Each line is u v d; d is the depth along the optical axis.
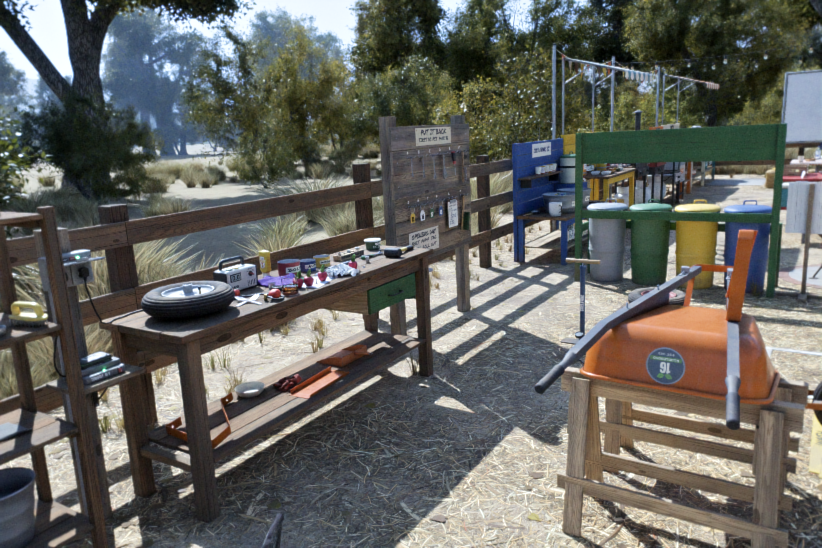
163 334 2.687
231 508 2.957
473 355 4.742
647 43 32.279
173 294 2.960
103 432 3.806
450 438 3.501
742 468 3.079
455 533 2.690
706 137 5.864
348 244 5.311
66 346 2.400
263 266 3.638
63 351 2.417
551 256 8.084
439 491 3.001
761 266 5.951
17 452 2.291
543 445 3.378
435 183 5.178
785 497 2.452
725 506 2.795
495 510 2.834
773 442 2.264
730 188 14.221
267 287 3.404
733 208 5.944
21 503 2.377
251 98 25.008
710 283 6.240
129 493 3.134
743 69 31.331
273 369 4.668
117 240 3.588
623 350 2.430
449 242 5.442
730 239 6.002
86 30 21.297
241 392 3.465
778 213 5.672
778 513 2.485
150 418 3.881
